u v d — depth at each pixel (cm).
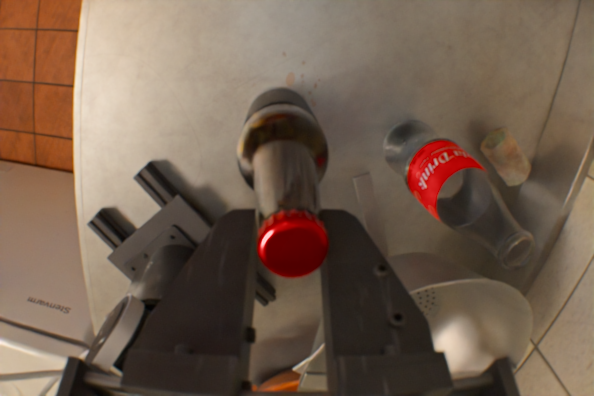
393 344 10.5
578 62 31.1
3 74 100.8
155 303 28.0
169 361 9.1
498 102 35.1
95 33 28.4
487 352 31.0
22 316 56.6
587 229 30.4
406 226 40.9
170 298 11.6
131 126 32.9
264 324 45.7
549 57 33.0
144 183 33.4
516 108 35.5
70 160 119.5
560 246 34.0
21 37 96.3
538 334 34.4
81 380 9.2
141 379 8.6
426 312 35.8
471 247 43.4
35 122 111.1
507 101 35.1
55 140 115.3
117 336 22.3
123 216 37.1
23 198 93.6
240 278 12.4
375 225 31.6
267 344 47.5
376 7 30.1
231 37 30.3
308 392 9.7
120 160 34.3
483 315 31.6
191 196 36.8
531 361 34.3
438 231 41.7
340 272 12.7
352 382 8.9
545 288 35.1
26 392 56.1
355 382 8.9
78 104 31.1
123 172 34.9
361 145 36.1
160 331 10.6
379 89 33.7
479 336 32.2
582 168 30.7
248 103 33.2
